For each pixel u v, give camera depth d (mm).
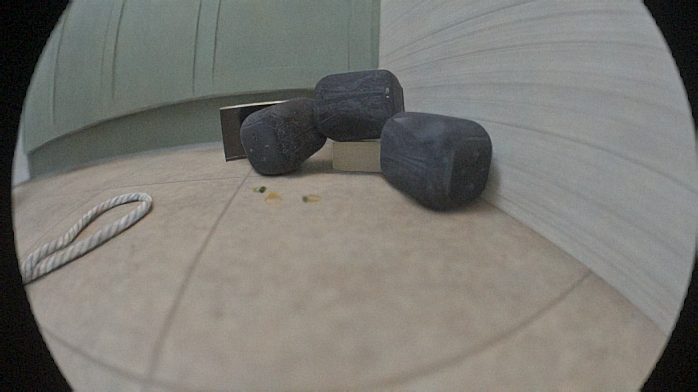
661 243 53
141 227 162
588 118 120
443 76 325
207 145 606
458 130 196
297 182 304
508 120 217
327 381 73
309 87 572
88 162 459
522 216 208
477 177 219
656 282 50
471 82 266
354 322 104
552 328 83
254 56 509
